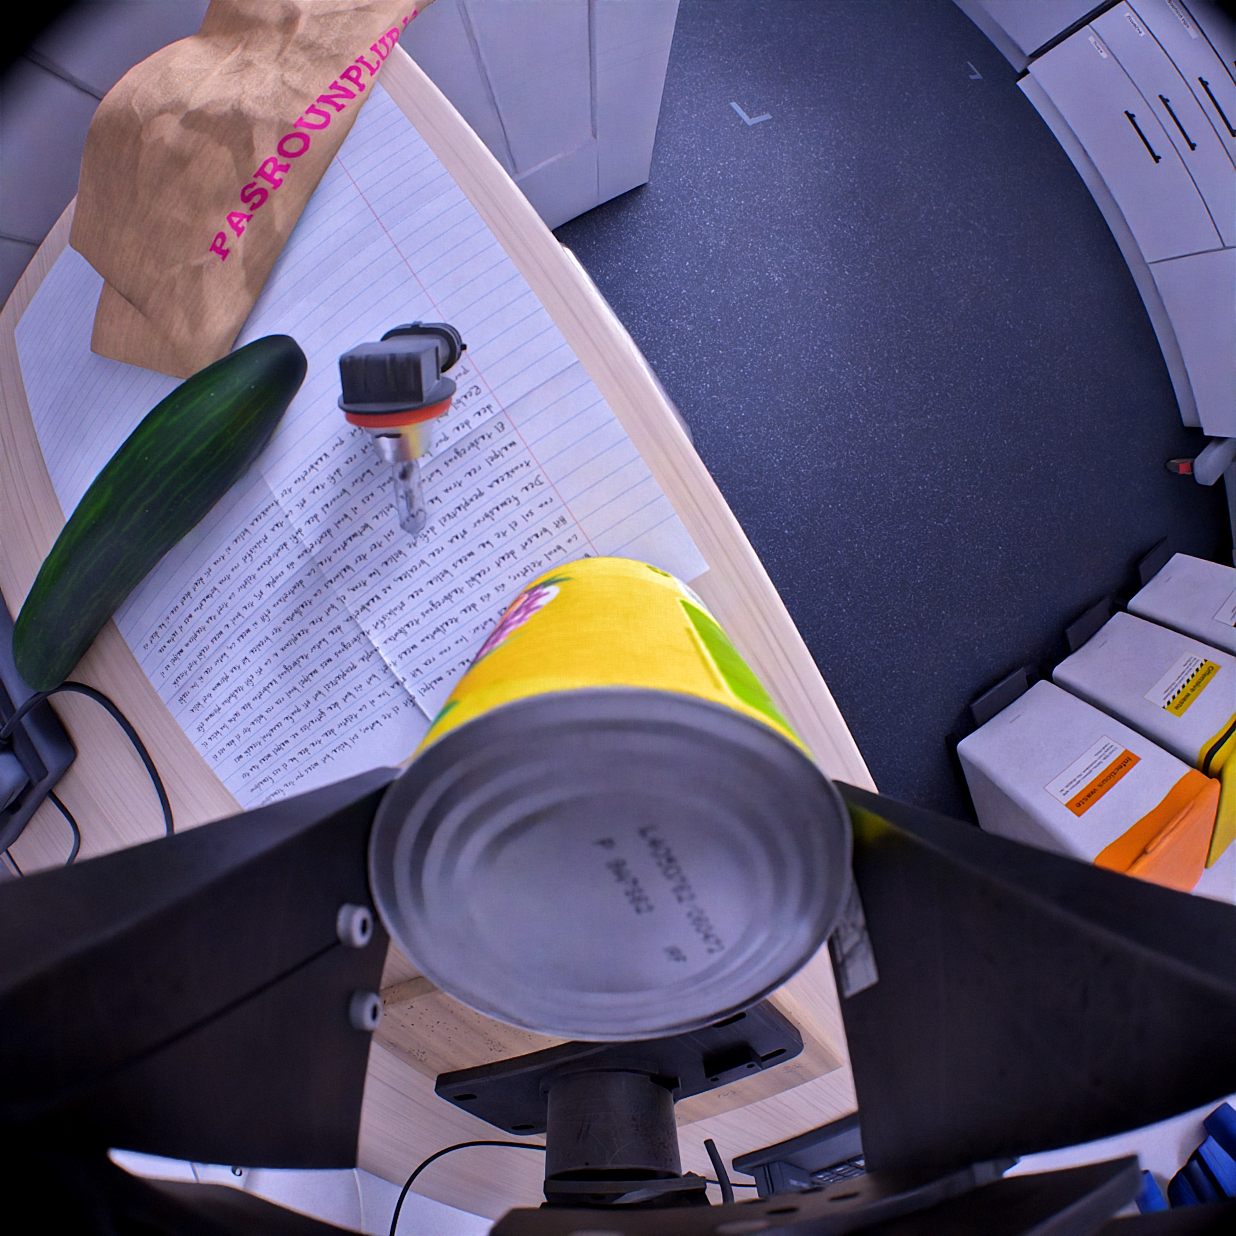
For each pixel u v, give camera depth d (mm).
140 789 174
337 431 144
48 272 102
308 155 101
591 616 96
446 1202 337
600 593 113
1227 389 644
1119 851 563
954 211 746
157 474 108
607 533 159
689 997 82
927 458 885
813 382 839
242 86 75
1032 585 970
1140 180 519
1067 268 775
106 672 158
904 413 861
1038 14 370
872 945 67
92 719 163
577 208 701
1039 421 873
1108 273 774
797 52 633
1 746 118
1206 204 398
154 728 166
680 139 700
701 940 77
